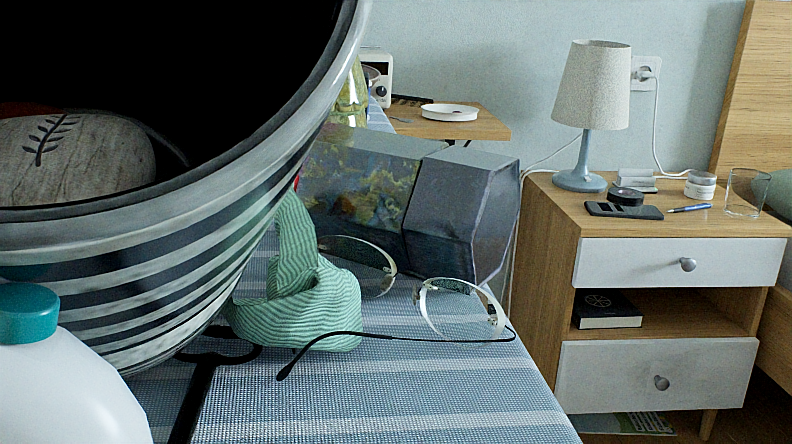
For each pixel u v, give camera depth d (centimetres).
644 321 168.6
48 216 12.5
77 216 12.6
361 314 40.7
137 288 17.1
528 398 34.3
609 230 148.3
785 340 162.1
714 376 166.0
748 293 166.2
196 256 17.1
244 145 14.0
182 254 16.1
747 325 166.6
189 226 14.4
